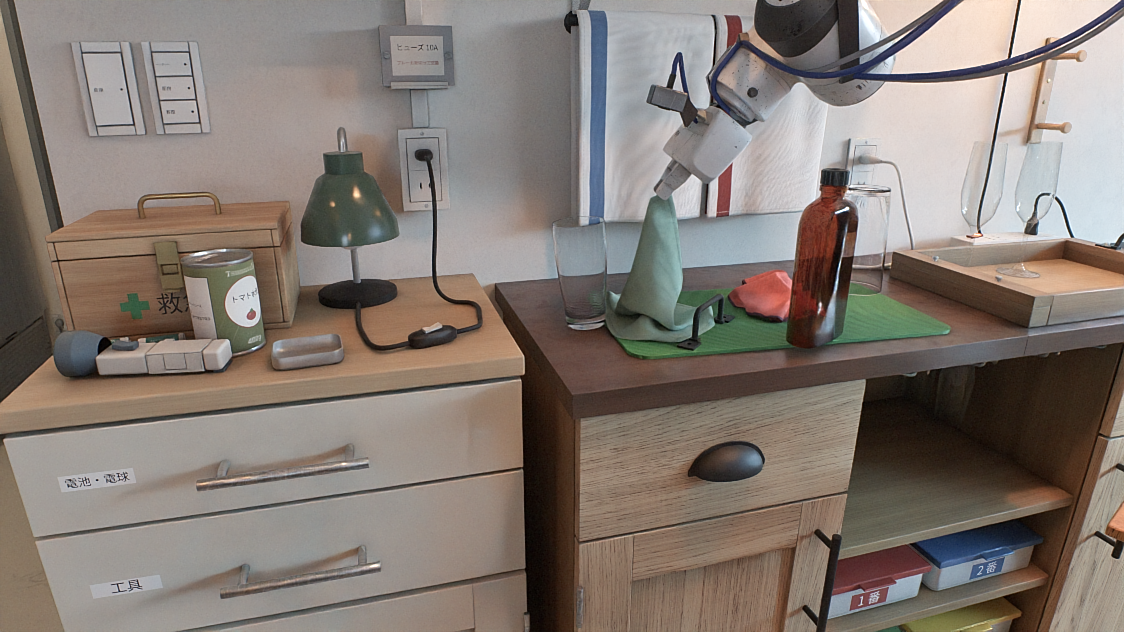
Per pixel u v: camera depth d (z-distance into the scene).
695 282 1.115
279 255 0.819
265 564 0.759
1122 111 1.376
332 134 0.977
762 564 0.902
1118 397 1.000
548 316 0.953
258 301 0.779
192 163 0.938
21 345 2.569
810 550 0.908
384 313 0.904
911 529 1.003
